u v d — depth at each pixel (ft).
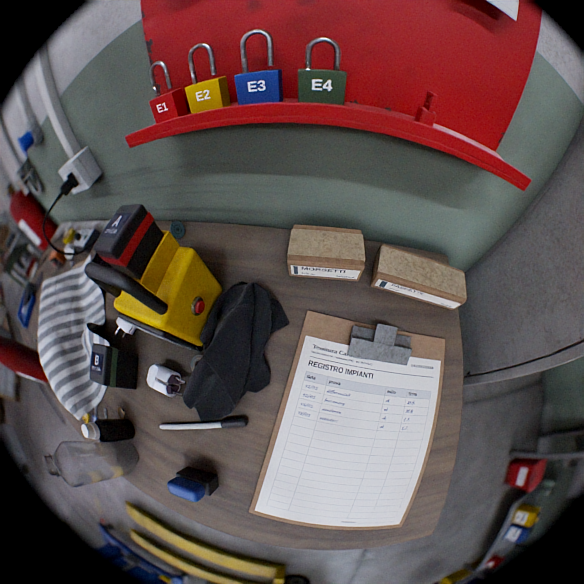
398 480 0.522
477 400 2.909
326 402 0.734
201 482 0.432
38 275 0.944
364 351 0.828
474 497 1.507
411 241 1.164
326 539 0.355
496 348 0.835
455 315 0.936
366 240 1.172
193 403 0.619
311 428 0.676
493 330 0.901
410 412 0.695
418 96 0.465
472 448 2.323
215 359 0.706
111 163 0.795
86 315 0.819
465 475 1.976
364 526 0.388
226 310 0.894
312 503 0.481
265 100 0.488
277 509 0.455
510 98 0.291
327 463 0.592
